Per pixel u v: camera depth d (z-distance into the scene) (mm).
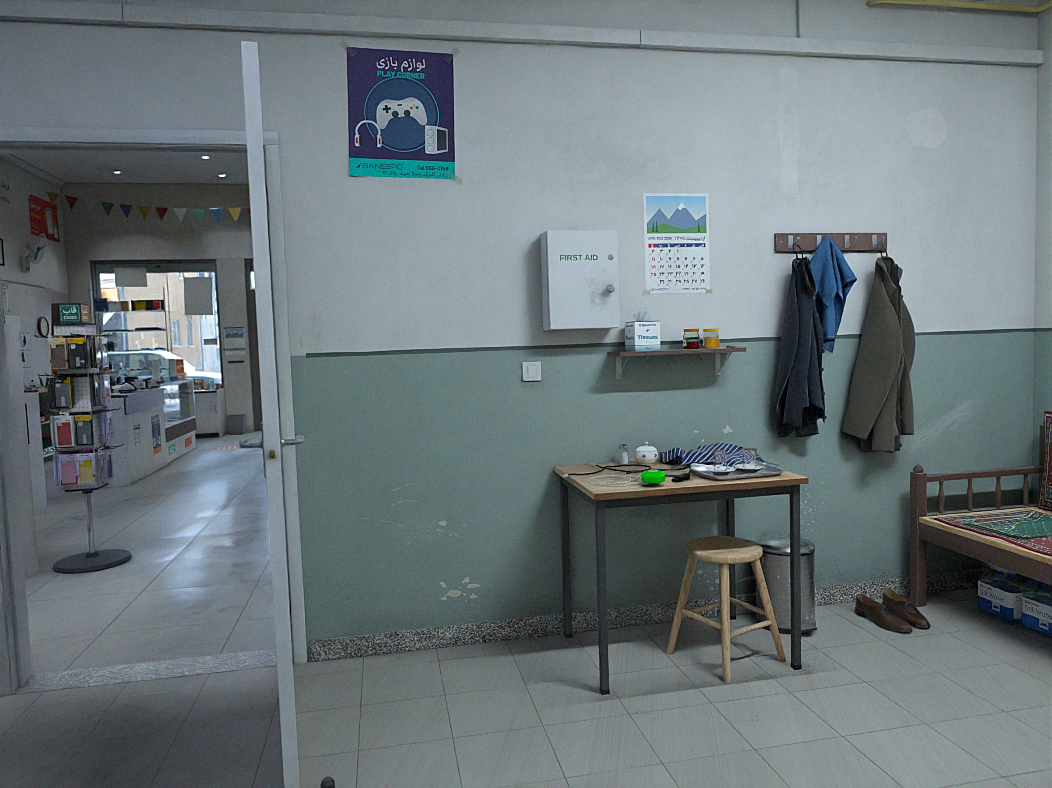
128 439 7223
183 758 2300
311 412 2928
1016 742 2230
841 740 2275
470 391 3045
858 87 3297
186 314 11434
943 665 2760
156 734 2451
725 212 3212
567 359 3116
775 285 3278
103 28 2702
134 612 3629
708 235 3201
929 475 3329
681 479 2685
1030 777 2055
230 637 3268
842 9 3259
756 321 3271
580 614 3184
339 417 2950
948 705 2465
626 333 3105
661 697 2589
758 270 3258
